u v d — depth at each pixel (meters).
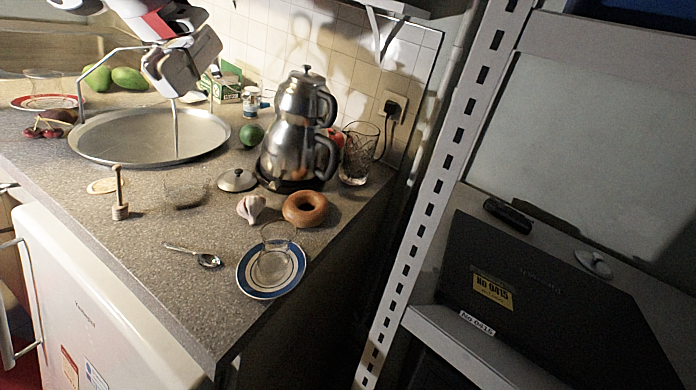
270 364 0.544
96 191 0.561
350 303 1.025
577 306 0.482
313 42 0.949
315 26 0.930
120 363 0.477
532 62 0.672
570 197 0.699
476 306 0.429
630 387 0.392
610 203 0.665
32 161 0.599
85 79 0.875
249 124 0.776
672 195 0.614
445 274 0.466
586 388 0.382
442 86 0.746
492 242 0.566
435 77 0.788
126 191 0.577
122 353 0.464
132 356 0.446
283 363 0.609
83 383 0.598
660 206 0.627
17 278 0.966
